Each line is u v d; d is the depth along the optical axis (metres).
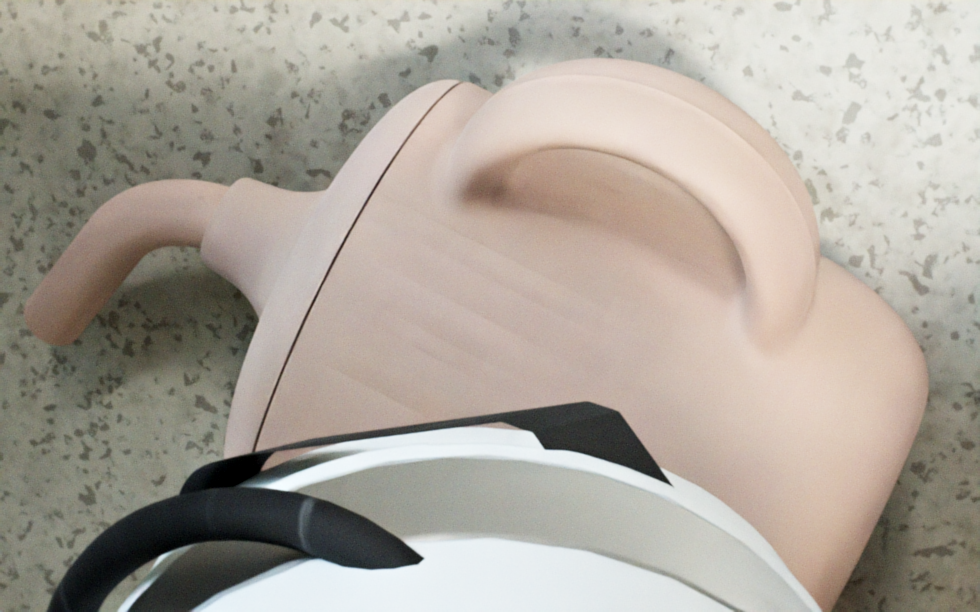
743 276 0.346
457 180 0.340
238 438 0.351
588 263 0.341
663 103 0.325
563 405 0.227
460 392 0.337
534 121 0.329
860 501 0.339
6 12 0.420
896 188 0.386
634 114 0.324
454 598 0.182
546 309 0.338
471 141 0.337
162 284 0.429
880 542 0.406
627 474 0.216
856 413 0.339
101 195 0.426
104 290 0.410
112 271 0.406
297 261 0.344
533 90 0.332
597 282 0.340
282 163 0.415
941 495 0.401
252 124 0.414
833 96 0.385
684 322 0.339
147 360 0.434
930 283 0.390
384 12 0.401
